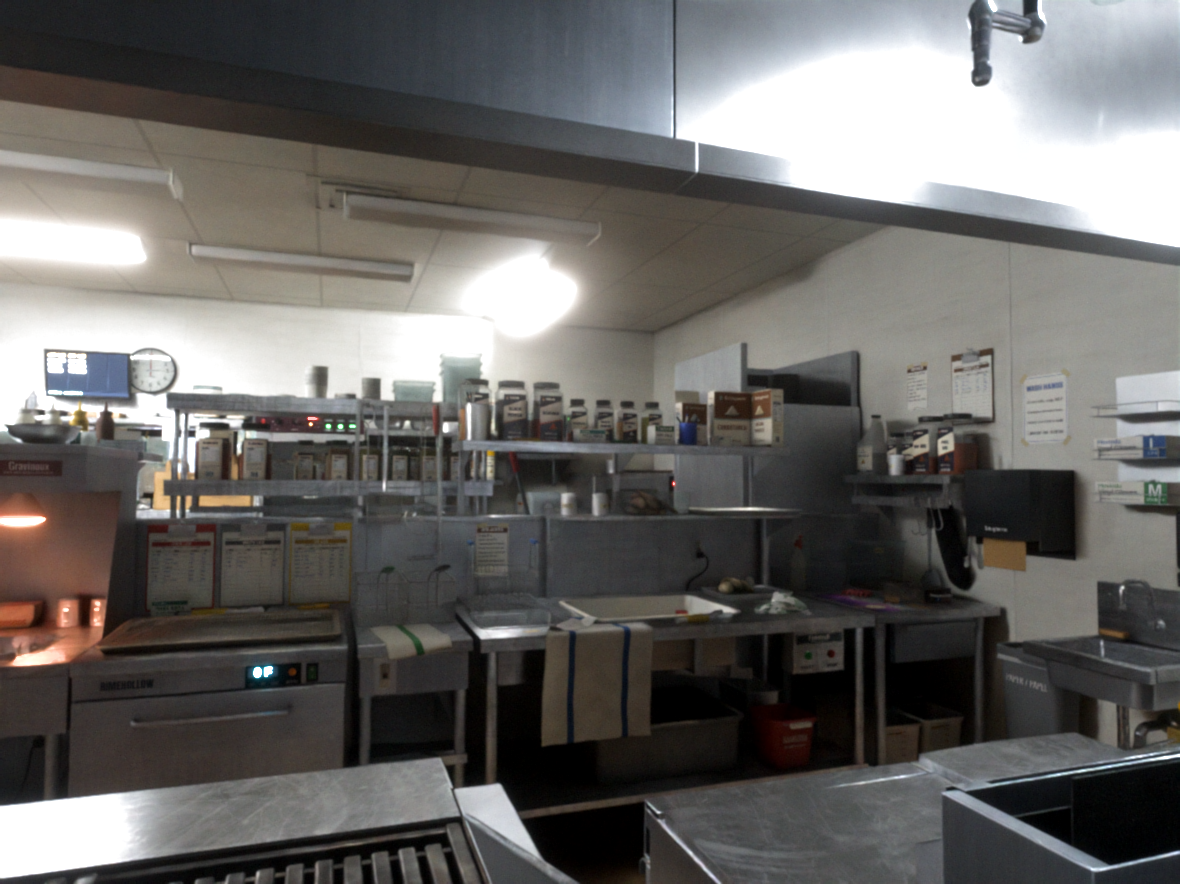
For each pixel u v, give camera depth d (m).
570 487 6.203
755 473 3.650
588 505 5.762
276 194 3.486
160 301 5.407
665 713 3.197
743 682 3.349
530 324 6.281
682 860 1.078
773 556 3.675
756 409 3.582
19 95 0.883
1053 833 0.619
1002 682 3.153
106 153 3.056
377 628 2.548
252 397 3.071
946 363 3.477
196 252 4.199
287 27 0.992
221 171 3.228
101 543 2.715
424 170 3.201
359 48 1.021
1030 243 1.402
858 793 1.222
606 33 1.139
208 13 0.962
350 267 4.463
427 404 3.151
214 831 0.758
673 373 6.256
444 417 3.320
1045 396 2.989
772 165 1.131
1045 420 2.987
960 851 0.609
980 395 3.283
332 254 4.419
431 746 2.491
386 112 0.950
